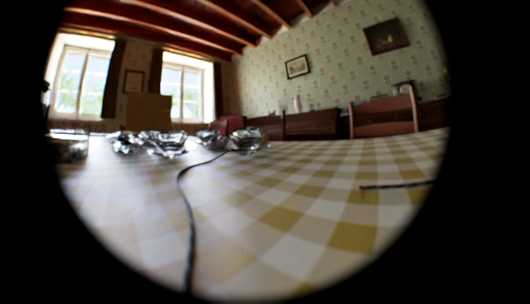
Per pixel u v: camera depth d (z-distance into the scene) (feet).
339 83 5.462
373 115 3.375
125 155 0.864
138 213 0.229
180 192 0.364
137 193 0.327
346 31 5.213
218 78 10.335
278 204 0.297
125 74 6.119
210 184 0.451
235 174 0.555
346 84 5.240
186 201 0.305
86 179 0.321
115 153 0.895
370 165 0.410
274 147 1.174
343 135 4.953
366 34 4.520
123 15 4.889
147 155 0.935
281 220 0.232
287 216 0.243
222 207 0.299
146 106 3.458
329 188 0.331
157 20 6.146
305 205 0.274
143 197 0.310
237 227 0.221
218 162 0.774
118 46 5.837
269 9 5.942
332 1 5.200
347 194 0.275
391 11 3.676
